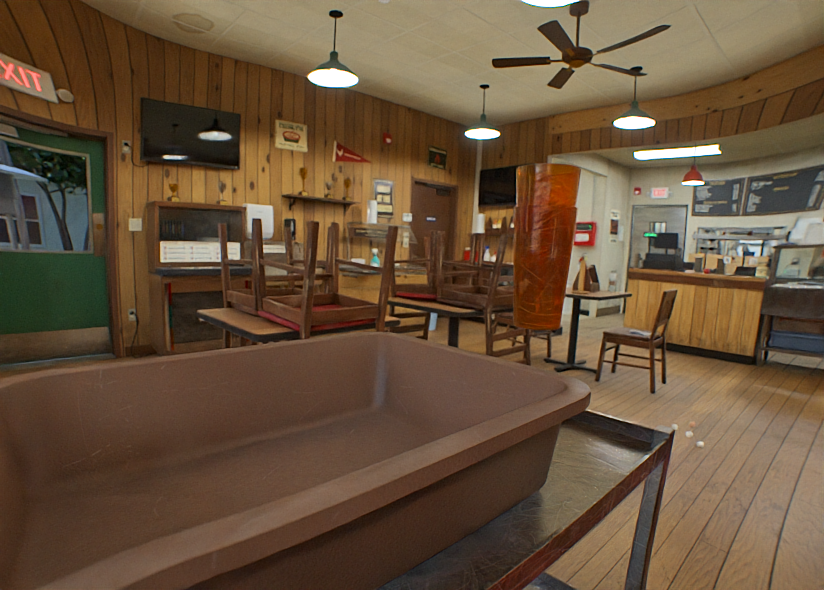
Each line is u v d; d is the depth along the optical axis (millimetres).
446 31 3738
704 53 3896
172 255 3953
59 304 3774
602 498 446
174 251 3960
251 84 4528
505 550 396
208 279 4011
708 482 2089
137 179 3945
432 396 648
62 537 380
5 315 3561
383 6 3335
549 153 6118
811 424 2947
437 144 6443
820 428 2896
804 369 4445
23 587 336
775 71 4278
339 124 5314
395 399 707
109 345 4106
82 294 3890
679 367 4392
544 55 4097
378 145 5742
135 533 384
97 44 3617
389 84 5147
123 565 185
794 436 2716
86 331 3950
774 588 1497
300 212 5130
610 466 561
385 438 622
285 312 1856
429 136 6317
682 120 4799
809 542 1755
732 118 4470
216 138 4283
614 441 638
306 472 521
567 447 617
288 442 599
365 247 5822
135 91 3811
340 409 692
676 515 1812
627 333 3722
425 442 614
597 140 5591
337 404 688
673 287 5089
